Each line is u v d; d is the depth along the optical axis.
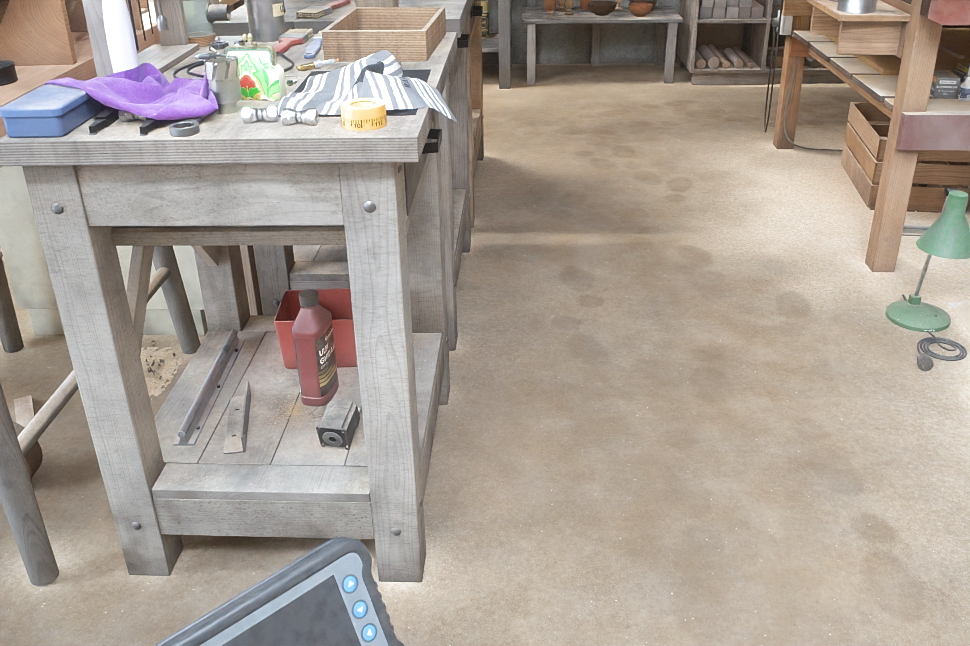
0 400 1.539
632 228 3.142
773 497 1.863
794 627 1.555
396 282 1.388
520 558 1.723
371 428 1.515
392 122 1.306
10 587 1.672
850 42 2.586
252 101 1.430
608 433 2.076
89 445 2.070
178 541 1.736
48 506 1.879
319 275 2.340
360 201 1.330
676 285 2.742
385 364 1.457
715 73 4.875
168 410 1.828
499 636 1.554
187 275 2.437
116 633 1.571
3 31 1.691
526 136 4.119
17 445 1.582
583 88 4.877
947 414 2.111
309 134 1.262
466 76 2.785
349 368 1.960
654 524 1.799
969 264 2.837
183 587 1.669
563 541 1.762
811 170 3.646
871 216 3.203
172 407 1.837
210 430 1.763
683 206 3.317
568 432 2.082
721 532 1.774
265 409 1.825
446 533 1.789
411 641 1.548
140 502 1.614
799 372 2.290
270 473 1.640
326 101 1.408
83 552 1.755
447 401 2.187
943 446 2.002
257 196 1.338
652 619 1.580
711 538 1.759
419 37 1.637
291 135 1.260
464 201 2.795
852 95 4.675
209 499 1.609
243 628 0.995
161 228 1.457
